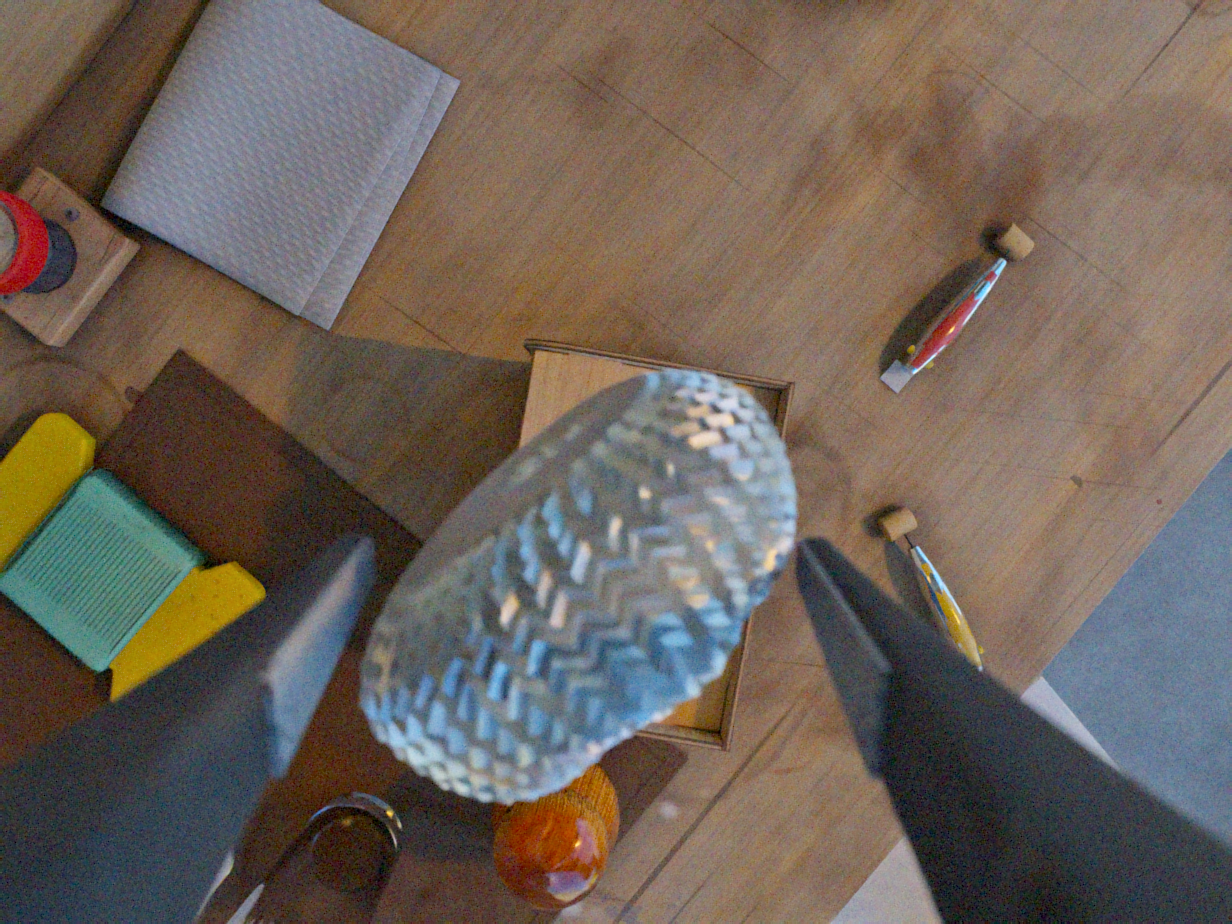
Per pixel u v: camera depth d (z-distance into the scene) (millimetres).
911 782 87
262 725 94
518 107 551
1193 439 558
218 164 537
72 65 539
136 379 559
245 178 544
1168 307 554
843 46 548
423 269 556
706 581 111
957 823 75
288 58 532
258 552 562
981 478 560
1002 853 67
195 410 558
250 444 559
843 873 571
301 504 561
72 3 508
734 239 554
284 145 544
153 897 71
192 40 532
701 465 115
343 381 559
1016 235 538
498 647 109
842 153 551
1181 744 1437
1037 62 548
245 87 530
